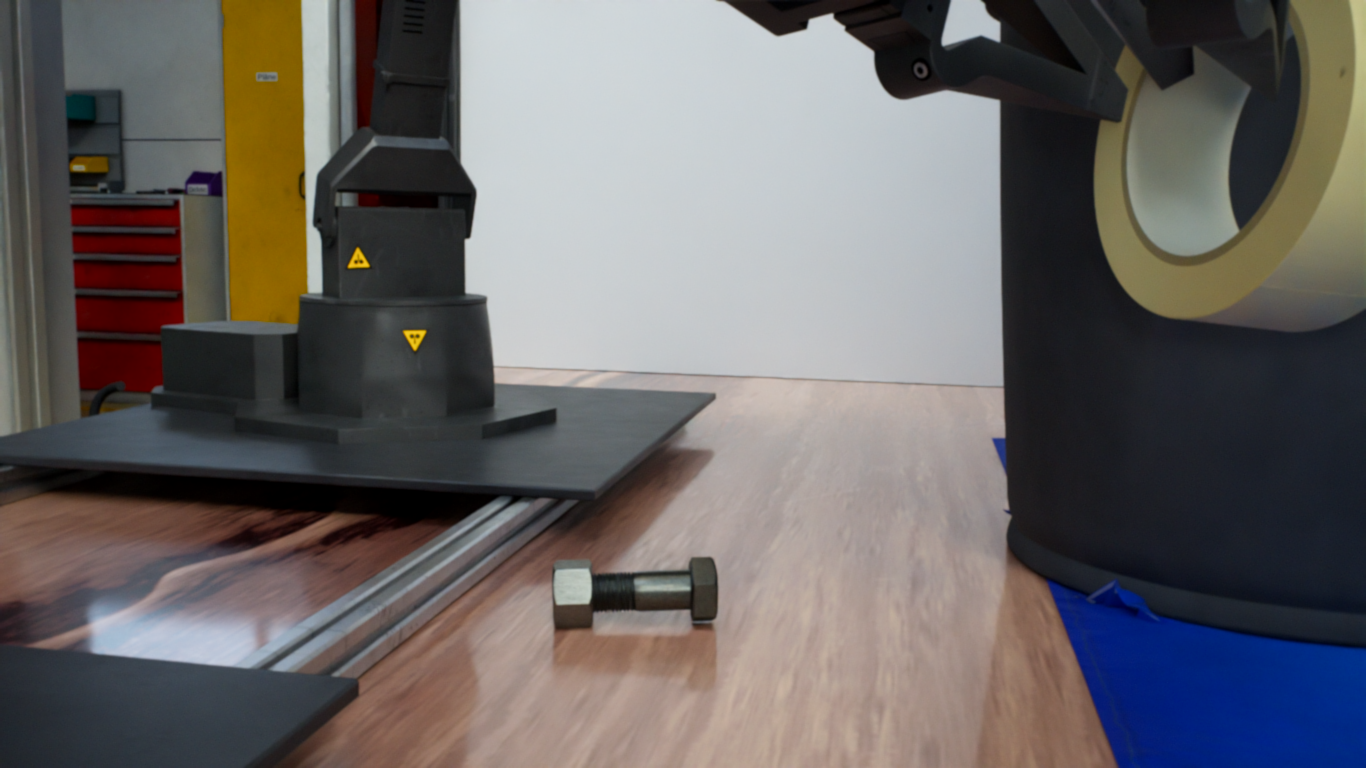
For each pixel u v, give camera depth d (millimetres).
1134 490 495
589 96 1292
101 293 5685
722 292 1292
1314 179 305
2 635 451
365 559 564
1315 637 463
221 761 290
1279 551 463
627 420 821
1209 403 467
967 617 494
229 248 5771
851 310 1268
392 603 439
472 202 813
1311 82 309
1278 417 454
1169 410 478
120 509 652
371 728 374
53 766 285
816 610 500
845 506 692
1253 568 469
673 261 1298
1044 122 517
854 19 303
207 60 6250
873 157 1244
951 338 1252
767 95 1256
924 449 880
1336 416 446
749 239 1279
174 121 6334
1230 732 381
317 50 1679
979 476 785
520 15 1295
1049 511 541
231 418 799
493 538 545
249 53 5621
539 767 350
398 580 473
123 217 5647
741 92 1261
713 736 373
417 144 773
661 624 479
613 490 723
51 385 3482
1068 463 524
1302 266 316
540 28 1293
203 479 732
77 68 6415
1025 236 540
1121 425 495
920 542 614
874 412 1058
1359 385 442
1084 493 517
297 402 814
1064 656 450
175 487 709
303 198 5656
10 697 326
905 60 308
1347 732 382
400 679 415
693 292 1298
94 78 6401
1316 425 449
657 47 1272
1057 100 328
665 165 1286
